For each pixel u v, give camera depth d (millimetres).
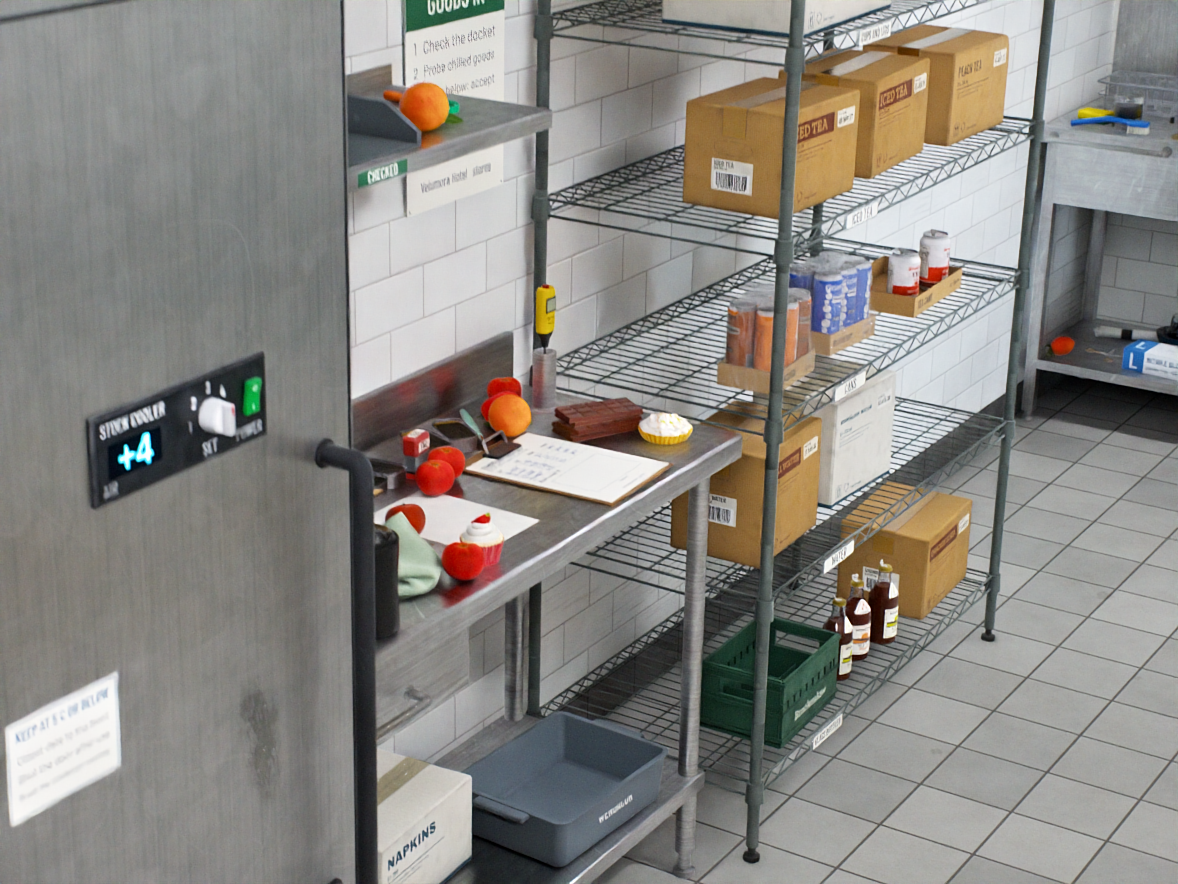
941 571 5072
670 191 4684
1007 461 5167
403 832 3689
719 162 4089
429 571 3330
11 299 2001
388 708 3218
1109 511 6115
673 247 4745
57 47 1988
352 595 2554
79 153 2037
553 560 3512
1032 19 6274
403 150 3300
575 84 4274
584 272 4447
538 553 3482
